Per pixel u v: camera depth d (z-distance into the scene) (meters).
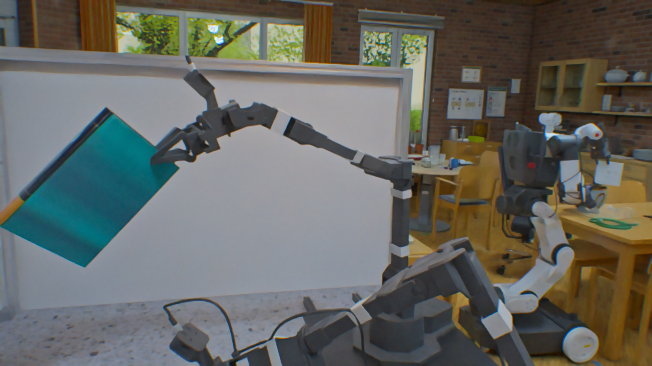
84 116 1.255
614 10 5.921
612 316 2.747
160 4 5.851
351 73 1.388
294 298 1.442
